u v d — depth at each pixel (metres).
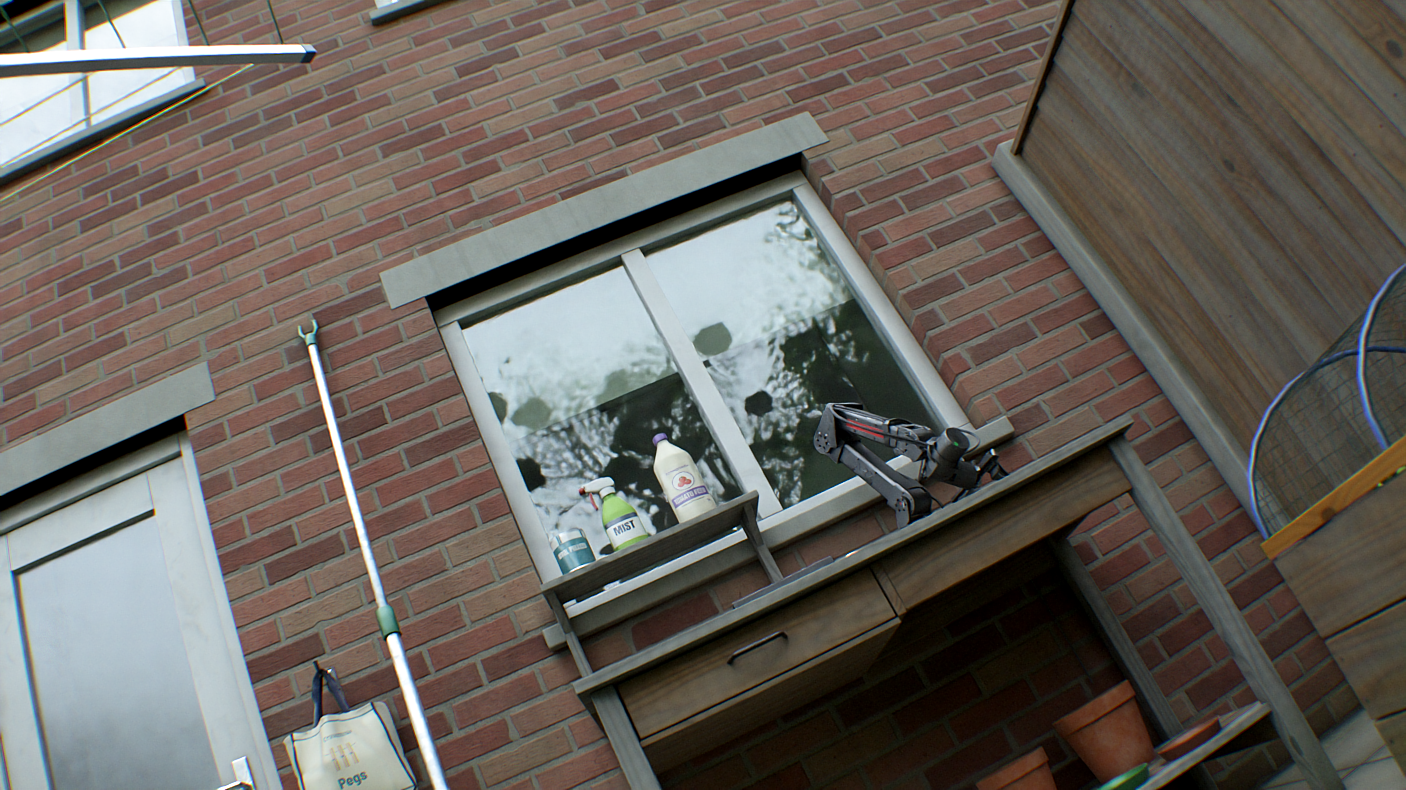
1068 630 2.243
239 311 2.733
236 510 2.441
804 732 2.157
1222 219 2.115
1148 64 2.134
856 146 2.955
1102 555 2.328
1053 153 2.634
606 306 2.928
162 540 2.499
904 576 1.784
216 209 2.918
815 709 2.181
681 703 1.685
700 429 4.181
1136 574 2.301
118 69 1.159
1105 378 2.559
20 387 2.635
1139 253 2.454
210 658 2.346
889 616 1.748
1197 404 2.408
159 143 3.069
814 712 2.178
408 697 1.988
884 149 2.948
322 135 3.045
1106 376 2.562
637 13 3.264
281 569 2.364
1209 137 2.043
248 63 1.357
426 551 2.382
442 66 3.172
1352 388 1.906
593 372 2.824
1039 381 2.560
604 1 3.299
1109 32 2.209
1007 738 2.131
